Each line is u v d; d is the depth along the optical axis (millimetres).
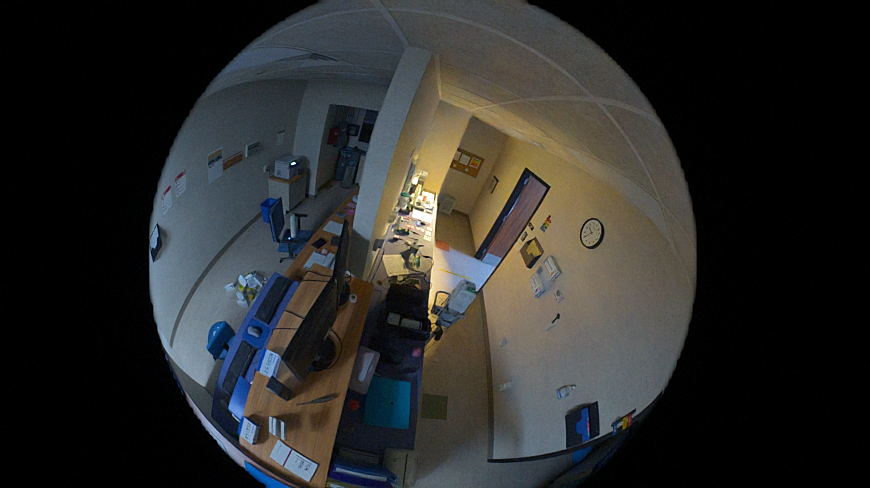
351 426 866
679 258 353
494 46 305
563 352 1376
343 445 706
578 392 993
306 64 889
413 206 2879
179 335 794
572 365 1206
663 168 163
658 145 117
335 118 3291
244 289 1907
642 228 822
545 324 1762
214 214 1666
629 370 616
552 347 1538
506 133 3717
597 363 960
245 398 526
